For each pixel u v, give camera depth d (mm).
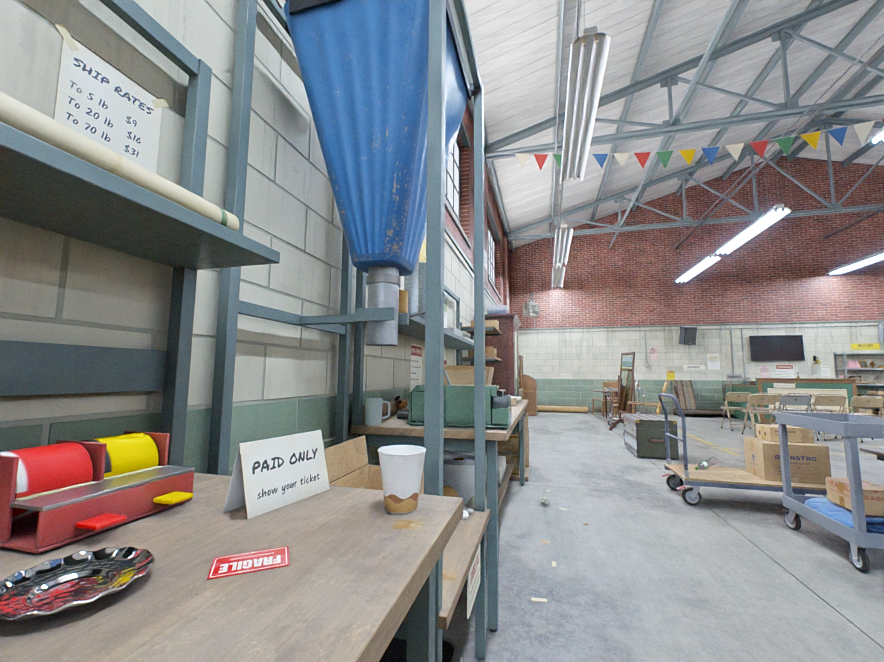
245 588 451
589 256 12224
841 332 10300
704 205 11493
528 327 12506
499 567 2216
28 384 712
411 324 2103
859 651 1557
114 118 897
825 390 8847
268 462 731
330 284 1802
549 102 6430
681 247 11543
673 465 3759
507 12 4684
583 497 3504
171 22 1044
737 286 11052
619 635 1642
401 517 679
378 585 460
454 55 1414
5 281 711
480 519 1467
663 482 4019
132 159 935
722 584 2052
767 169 11148
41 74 769
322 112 1289
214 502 751
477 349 1624
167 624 386
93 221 700
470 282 5305
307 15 1263
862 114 9072
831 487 2544
